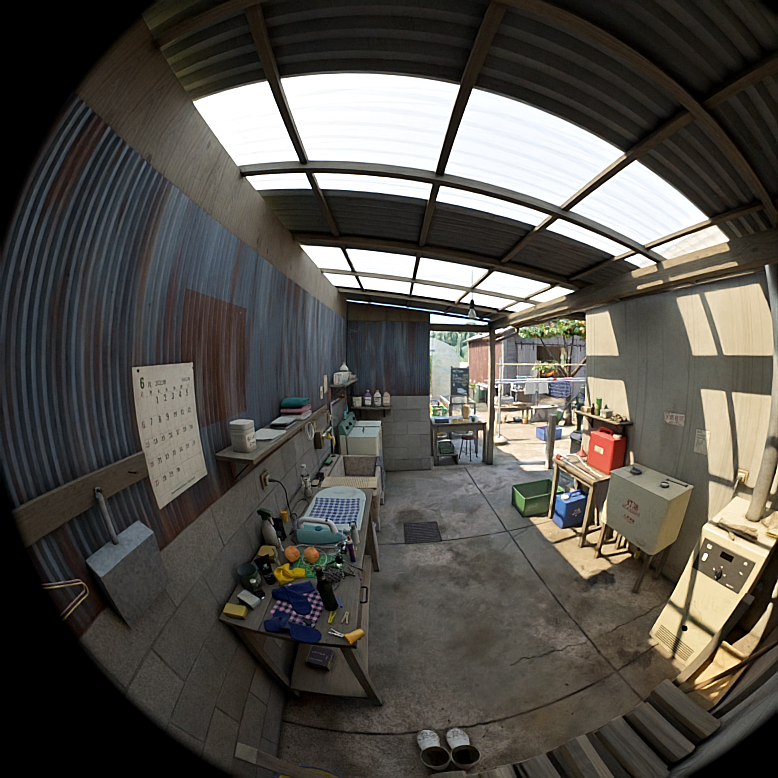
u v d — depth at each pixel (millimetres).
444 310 4046
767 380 863
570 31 256
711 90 223
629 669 619
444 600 1469
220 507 698
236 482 859
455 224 1417
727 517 774
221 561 584
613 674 627
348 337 3737
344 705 494
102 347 247
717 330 1235
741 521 690
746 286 976
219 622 394
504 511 2794
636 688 462
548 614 1261
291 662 666
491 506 2921
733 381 1114
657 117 431
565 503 2334
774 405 663
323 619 607
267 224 1126
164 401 489
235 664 315
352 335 3748
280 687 438
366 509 1490
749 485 879
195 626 274
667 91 294
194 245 586
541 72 419
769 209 441
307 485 1521
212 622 361
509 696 641
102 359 247
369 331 3802
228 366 904
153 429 425
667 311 1664
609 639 908
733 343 1114
